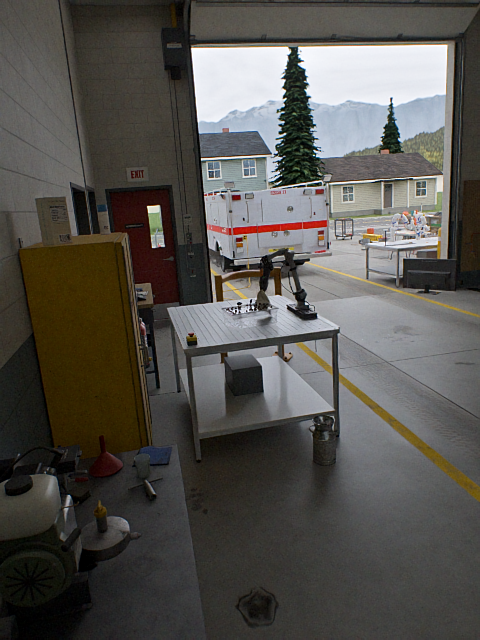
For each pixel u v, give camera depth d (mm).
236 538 2622
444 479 3017
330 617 2087
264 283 3899
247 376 3960
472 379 4548
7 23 2713
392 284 9522
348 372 4960
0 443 1793
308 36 7101
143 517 1806
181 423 4068
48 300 2411
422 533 2557
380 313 7296
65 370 2507
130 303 2496
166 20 6811
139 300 4803
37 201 2444
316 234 11347
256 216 10963
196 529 2719
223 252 11954
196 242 7601
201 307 4489
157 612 1375
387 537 2546
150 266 7693
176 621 1341
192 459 3475
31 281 2374
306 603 2168
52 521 1250
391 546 2479
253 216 10949
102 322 2490
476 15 7687
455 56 7750
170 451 2271
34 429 2279
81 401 2562
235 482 3150
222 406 3793
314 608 2139
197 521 2787
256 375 3976
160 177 7271
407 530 2588
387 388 4483
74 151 5107
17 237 2382
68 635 1321
